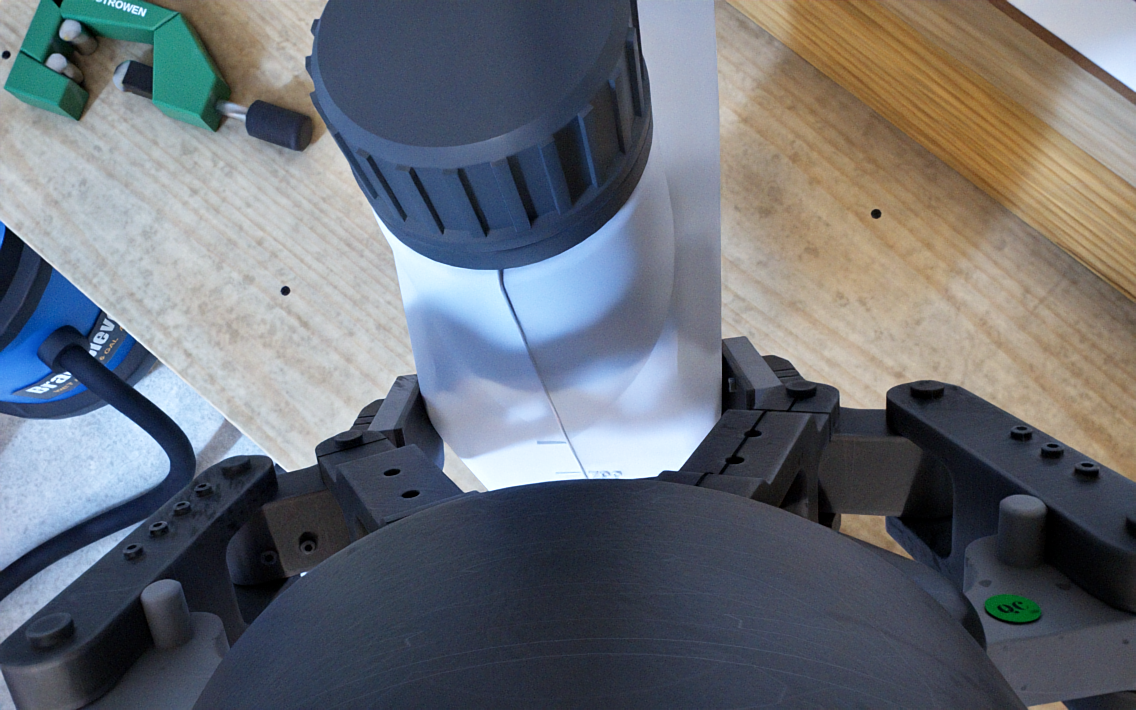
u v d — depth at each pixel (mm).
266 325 460
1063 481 108
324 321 458
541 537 58
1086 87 312
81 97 473
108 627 106
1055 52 309
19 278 906
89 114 479
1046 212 419
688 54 139
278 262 463
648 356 155
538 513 61
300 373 456
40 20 464
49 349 989
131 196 472
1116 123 316
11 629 1231
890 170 446
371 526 116
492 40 101
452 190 101
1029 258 437
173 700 102
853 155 448
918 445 133
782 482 112
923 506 141
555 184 104
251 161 470
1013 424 125
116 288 468
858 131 449
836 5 401
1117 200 378
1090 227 406
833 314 440
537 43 99
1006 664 94
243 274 464
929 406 135
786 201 448
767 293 444
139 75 461
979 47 332
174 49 457
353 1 107
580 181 107
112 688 106
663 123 137
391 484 121
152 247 469
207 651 111
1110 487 105
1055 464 112
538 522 60
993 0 281
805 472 124
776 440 118
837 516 149
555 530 58
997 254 438
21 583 1219
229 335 461
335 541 152
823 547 62
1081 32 266
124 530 1234
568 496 63
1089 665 95
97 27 469
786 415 126
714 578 53
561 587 52
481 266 116
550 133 97
